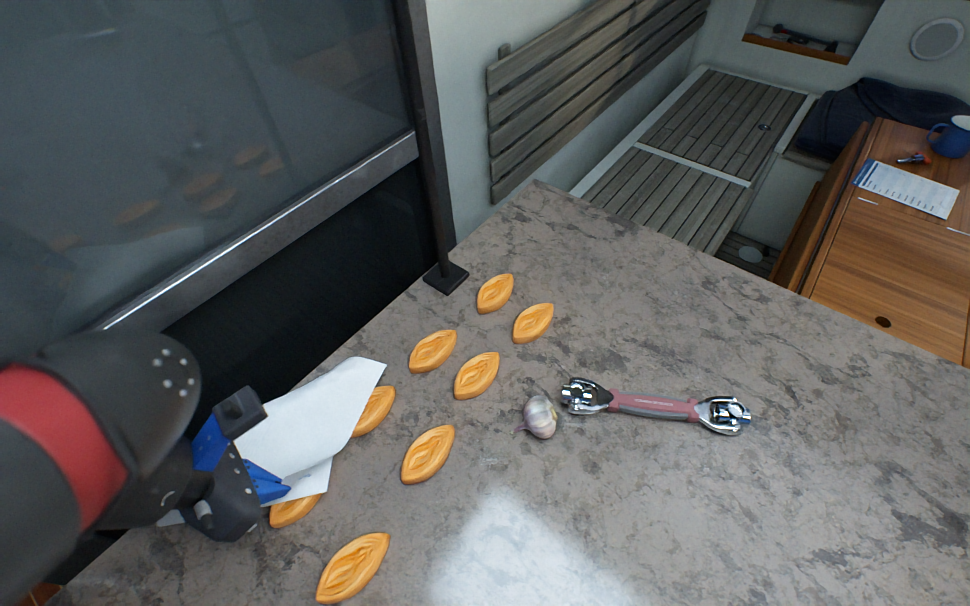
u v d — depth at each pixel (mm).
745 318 728
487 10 912
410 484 573
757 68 2053
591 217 891
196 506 405
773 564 510
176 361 272
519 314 742
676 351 691
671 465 582
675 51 1972
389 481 576
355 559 502
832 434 604
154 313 606
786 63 1974
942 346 831
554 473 578
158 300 602
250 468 483
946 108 1639
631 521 541
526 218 893
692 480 570
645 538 529
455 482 574
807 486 563
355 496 565
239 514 419
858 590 493
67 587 508
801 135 1682
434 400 647
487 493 564
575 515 546
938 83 1719
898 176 1152
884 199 1098
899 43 1715
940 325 861
